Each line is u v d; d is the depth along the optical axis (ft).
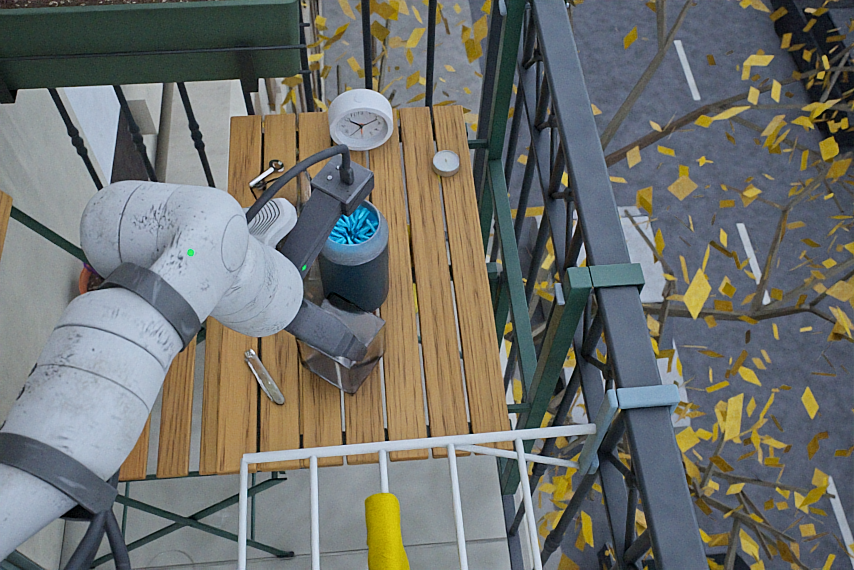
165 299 1.643
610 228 2.810
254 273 2.043
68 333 1.576
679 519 2.309
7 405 4.762
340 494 5.656
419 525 5.563
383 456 2.608
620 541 2.780
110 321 1.589
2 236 3.964
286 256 2.430
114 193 1.772
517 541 5.183
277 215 2.344
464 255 3.803
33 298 5.225
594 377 3.087
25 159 5.237
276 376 3.470
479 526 5.570
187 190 1.765
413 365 3.512
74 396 1.502
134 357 1.587
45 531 5.184
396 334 3.585
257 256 2.059
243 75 3.890
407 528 5.550
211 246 1.724
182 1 3.680
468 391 3.459
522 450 2.617
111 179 7.007
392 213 3.914
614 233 2.800
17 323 4.966
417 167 4.059
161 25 3.653
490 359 3.535
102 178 6.766
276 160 4.036
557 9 3.359
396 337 3.578
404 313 3.639
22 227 5.126
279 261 2.230
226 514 5.566
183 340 1.709
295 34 3.789
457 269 3.763
